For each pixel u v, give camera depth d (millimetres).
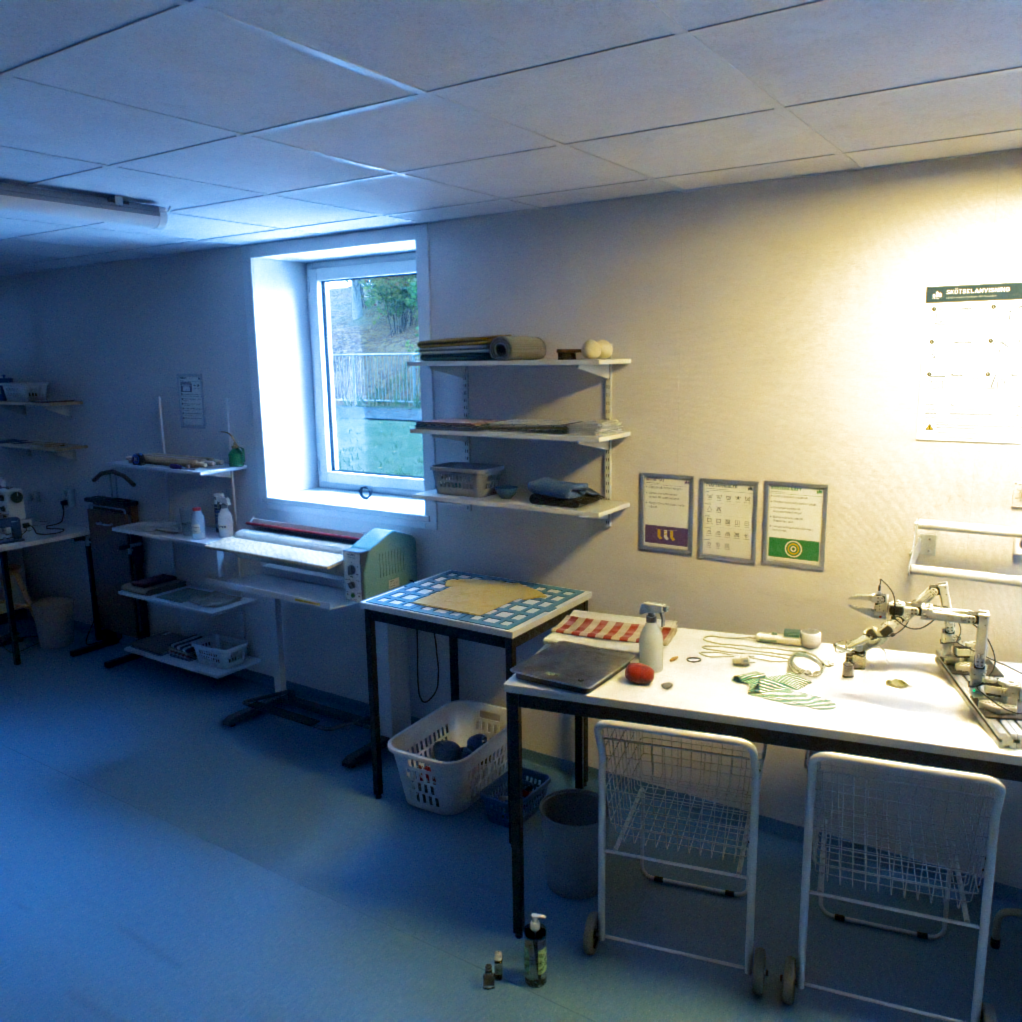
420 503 4290
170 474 5035
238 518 4754
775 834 3271
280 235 4033
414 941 2715
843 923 2766
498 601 3378
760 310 2990
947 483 2752
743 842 2598
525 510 3678
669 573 3349
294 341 4634
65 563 5858
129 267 4929
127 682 4927
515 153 2435
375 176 2723
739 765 3317
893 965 2575
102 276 5088
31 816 3498
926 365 2727
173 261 4704
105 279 5076
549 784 3686
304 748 4062
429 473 3922
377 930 2770
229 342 4557
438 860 3147
